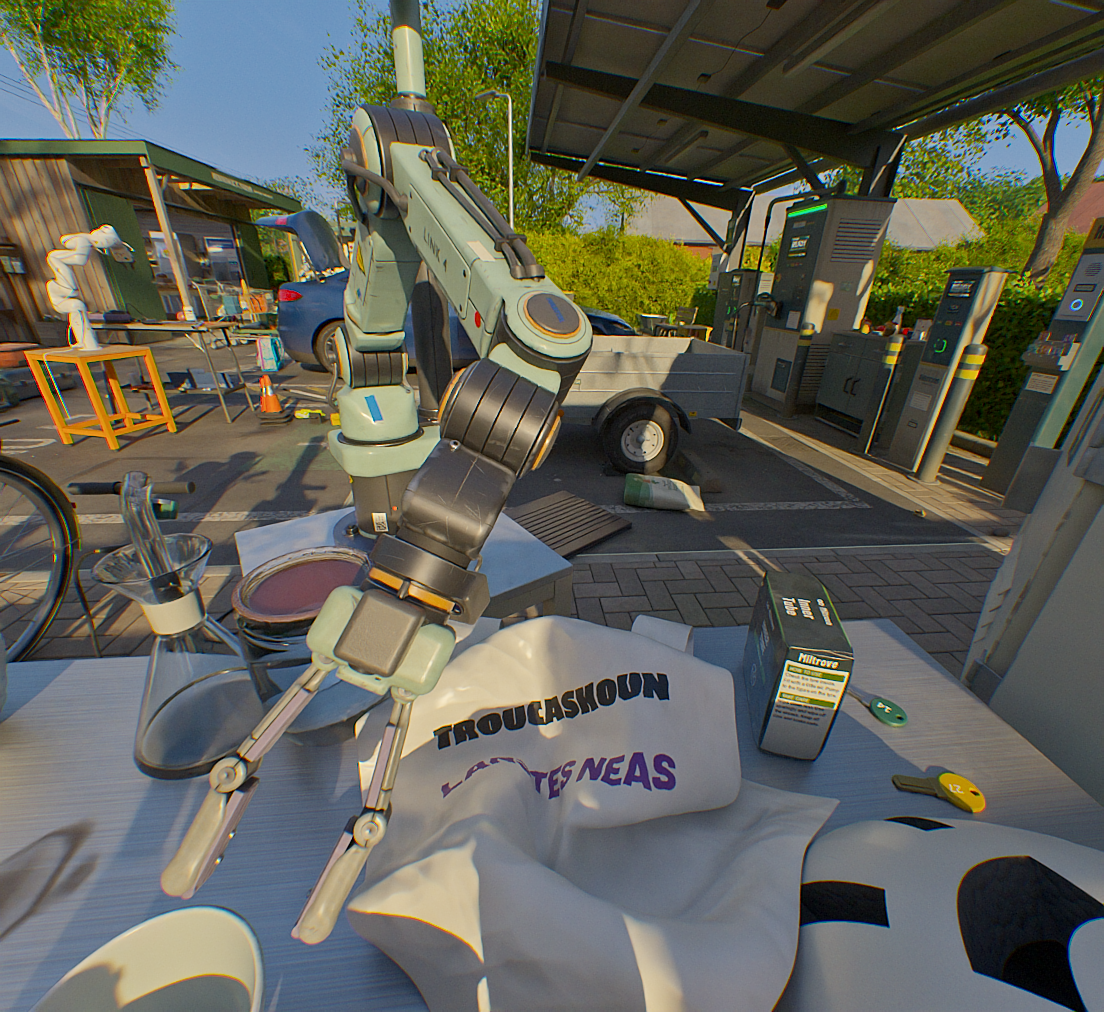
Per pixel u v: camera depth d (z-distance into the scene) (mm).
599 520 2414
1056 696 375
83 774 286
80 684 348
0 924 220
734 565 2133
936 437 3062
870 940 160
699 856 248
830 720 290
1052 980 210
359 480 626
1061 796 294
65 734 310
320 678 189
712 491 2888
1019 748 325
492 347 248
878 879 174
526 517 2406
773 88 4072
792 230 4616
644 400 3080
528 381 219
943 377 3100
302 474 2938
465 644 349
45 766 290
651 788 247
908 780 297
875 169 4380
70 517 1585
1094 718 351
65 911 225
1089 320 2527
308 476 2912
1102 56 2933
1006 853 172
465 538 194
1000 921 164
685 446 3725
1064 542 375
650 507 2625
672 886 236
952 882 164
